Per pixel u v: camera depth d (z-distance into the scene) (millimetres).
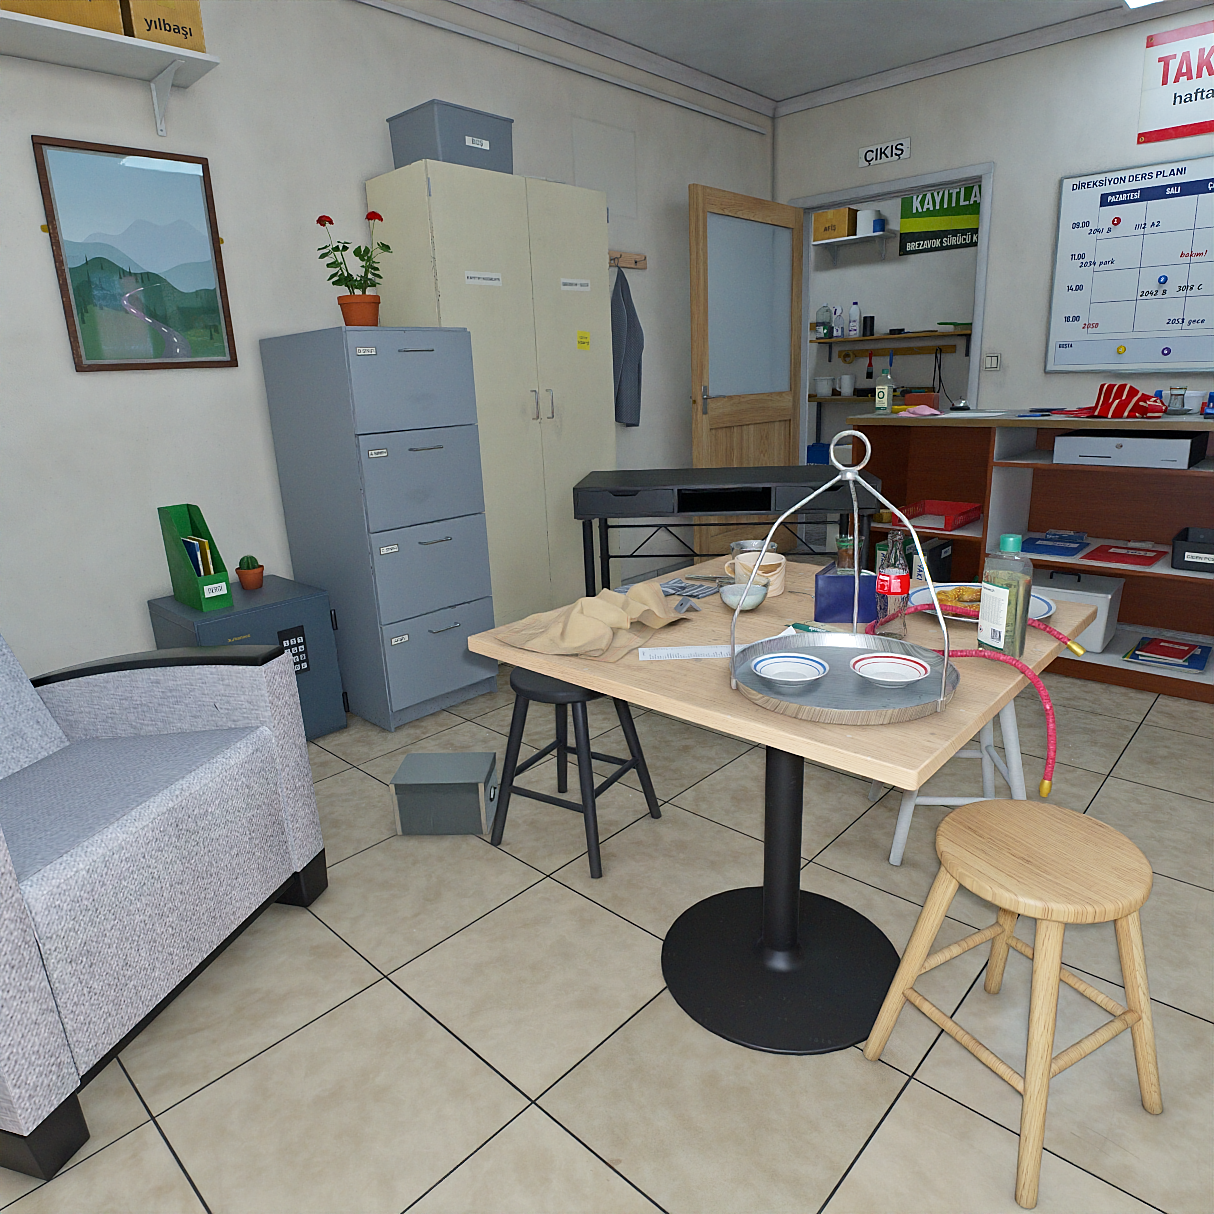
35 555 2401
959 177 4111
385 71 2951
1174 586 3092
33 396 2331
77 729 1839
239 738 1632
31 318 2295
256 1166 1210
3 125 2167
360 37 2859
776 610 1470
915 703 1030
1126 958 1172
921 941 1265
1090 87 3642
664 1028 1451
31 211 2250
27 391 2318
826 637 1260
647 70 3910
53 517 2420
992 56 3873
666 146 4107
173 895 1428
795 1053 1377
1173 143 3484
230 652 1707
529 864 1971
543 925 1745
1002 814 1271
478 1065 1387
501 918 1774
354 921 1781
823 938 1639
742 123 4501
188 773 1490
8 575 2358
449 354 2654
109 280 2417
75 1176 1197
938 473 3628
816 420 6958
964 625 1340
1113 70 3566
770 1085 1322
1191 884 1770
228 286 2681
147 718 1774
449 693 2949
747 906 1757
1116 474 3142
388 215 2915
